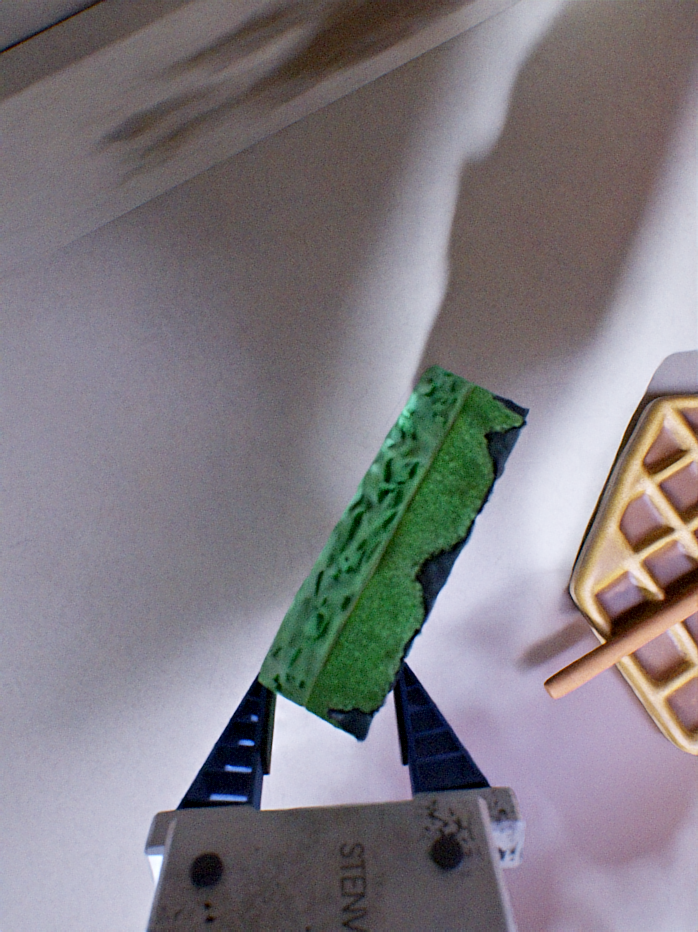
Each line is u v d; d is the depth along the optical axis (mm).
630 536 322
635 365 343
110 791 322
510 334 344
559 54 358
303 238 348
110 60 256
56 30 251
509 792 163
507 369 342
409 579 162
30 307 344
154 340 343
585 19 360
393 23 322
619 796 324
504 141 353
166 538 333
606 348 344
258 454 338
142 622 330
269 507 335
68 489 335
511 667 329
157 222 348
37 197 303
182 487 336
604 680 328
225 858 132
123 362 341
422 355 343
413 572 162
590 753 325
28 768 323
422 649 329
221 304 344
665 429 327
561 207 350
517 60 358
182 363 342
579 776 324
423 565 162
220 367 341
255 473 337
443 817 137
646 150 353
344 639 158
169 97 289
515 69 357
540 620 331
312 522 335
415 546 164
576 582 319
